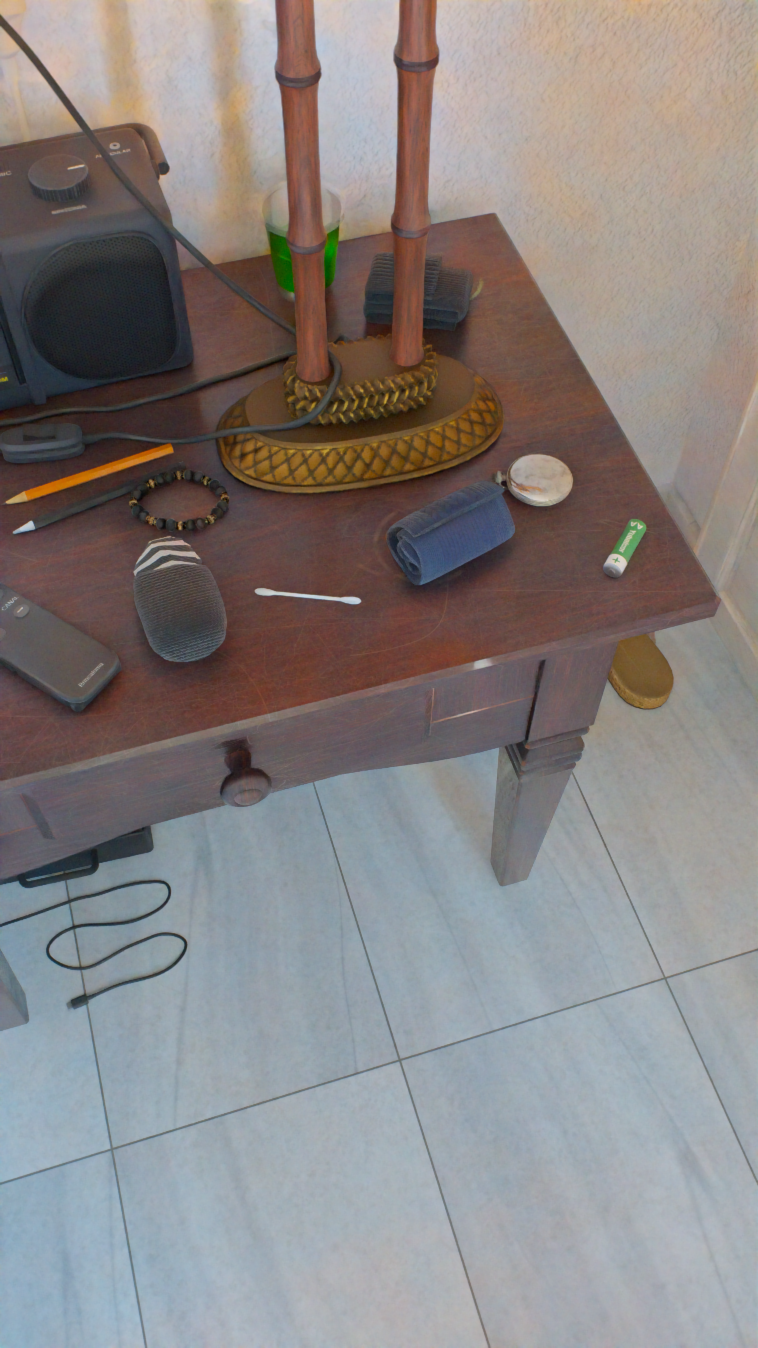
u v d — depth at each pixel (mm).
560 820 1378
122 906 1315
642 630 836
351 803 1388
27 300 859
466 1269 1116
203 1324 1090
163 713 786
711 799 1394
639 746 1434
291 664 808
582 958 1286
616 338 1324
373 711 885
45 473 905
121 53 912
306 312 816
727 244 1259
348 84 987
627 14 1011
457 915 1312
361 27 951
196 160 1002
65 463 910
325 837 1364
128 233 843
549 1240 1130
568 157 1110
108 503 888
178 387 958
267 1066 1219
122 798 879
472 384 913
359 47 964
